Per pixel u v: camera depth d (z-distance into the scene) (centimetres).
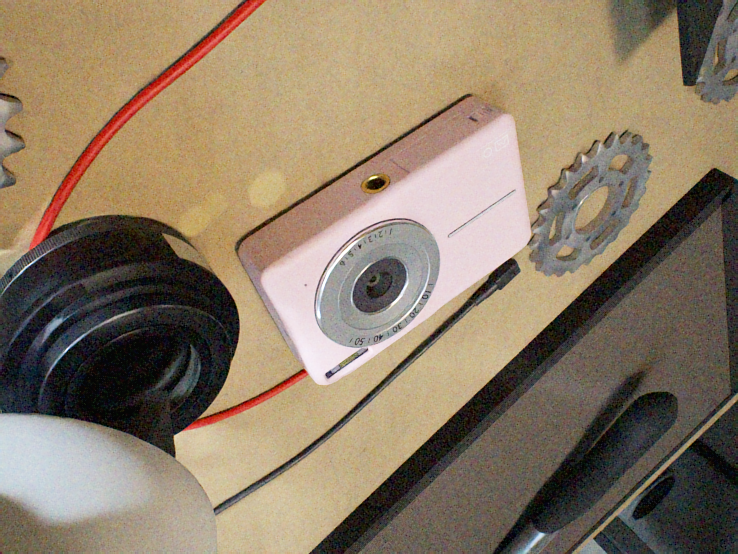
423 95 22.5
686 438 57.9
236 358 24.6
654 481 172.7
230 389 25.3
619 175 30.9
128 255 17.3
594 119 28.3
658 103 30.2
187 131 18.6
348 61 20.2
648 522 203.3
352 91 20.9
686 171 35.0
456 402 35.3
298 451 29.9
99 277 16.7
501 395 35.3
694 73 24.3
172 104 17.9
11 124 16.0
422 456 35.5
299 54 19.2
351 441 31.9
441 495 37.6
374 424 32.1
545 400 38.1
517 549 45.7
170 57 17.2
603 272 36.1
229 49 18.0
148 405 15.4
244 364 25.0
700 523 197.9
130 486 11.8
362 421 31.4
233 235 21.4
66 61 15.9
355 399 30.1
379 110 21.8
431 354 31.5
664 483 179.8
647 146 31.0
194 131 18.7
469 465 37.4
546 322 35.8
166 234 18.9
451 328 31.2
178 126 18.4
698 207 35.6
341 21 19.3
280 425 28.2
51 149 16.9
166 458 13.1
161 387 19.8
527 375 35.2
